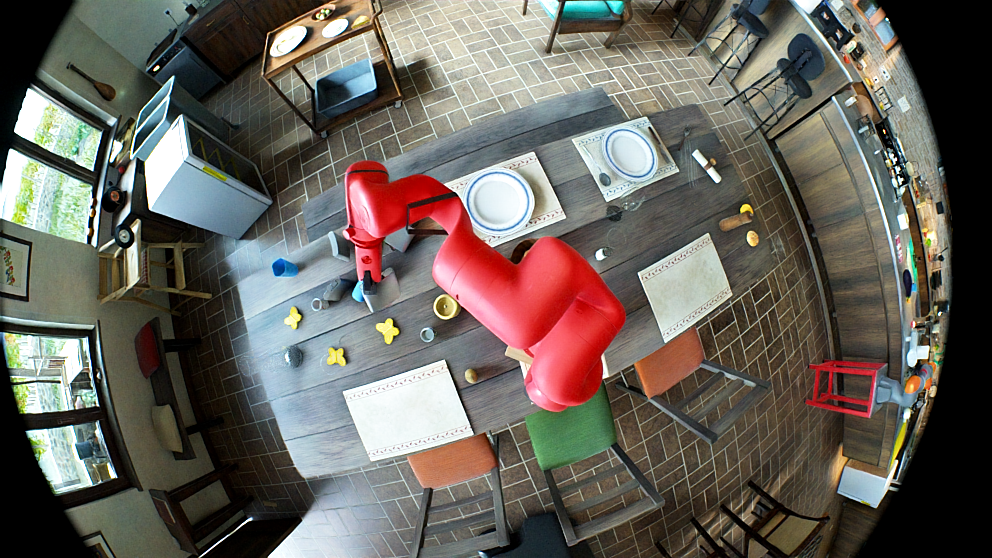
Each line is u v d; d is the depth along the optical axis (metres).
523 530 1.413
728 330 1.620
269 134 2.027
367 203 0.392
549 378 0.361
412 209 0.429
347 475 1.587
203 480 1.209
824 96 1.050
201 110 1.568
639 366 1.193
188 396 1.622
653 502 0.723
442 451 1.171
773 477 1.353
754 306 1.630
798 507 1.209
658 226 0.997
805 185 1.557
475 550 0.713
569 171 1.044
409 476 1.580
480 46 2.054
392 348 0.972
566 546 1.120
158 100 1.261
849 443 1.077
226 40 1.728
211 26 1.493
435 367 0.952
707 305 0.935
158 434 1.097
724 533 1.311
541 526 1.359
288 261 1.039
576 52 2.016
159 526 0.727
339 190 1.410
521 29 2.077
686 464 1.484
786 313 1.595
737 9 1.191
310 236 1.378
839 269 1.361
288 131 2.015
